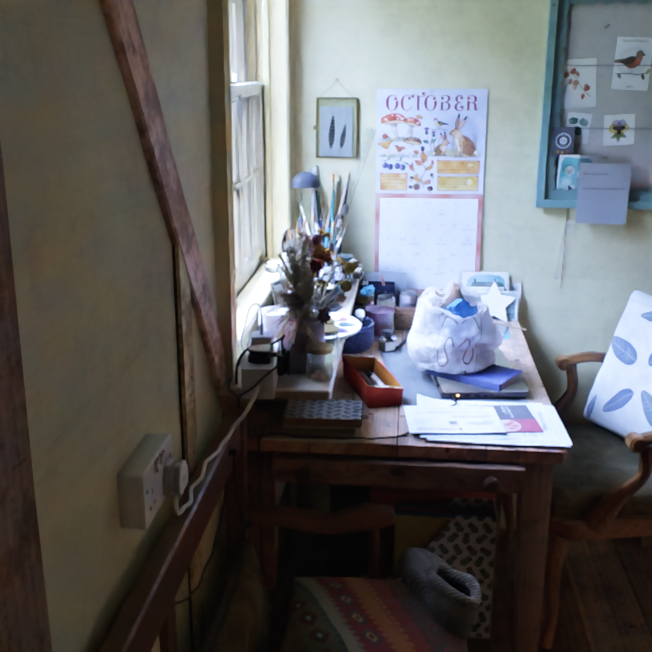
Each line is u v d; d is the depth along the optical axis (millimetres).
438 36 2581
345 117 2668
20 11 871
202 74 1627
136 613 1149
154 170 1316
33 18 901
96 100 1087
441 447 1873
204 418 1731
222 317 1818
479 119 2633
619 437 2624
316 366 1891
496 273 2755
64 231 1000
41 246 938
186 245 1494
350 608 1681
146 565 1259
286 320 1863
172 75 1425
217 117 1701
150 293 1341
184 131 1511
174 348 1490
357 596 1722
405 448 1882
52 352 976
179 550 1328
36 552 931
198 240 1636
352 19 2591
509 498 2813
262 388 1743
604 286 2744
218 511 1892
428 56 2599
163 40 1368
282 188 2681
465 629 1636
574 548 2896
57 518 1005
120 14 1124
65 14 983
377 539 1866
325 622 1645
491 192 2695
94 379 1111
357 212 2754
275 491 1989
